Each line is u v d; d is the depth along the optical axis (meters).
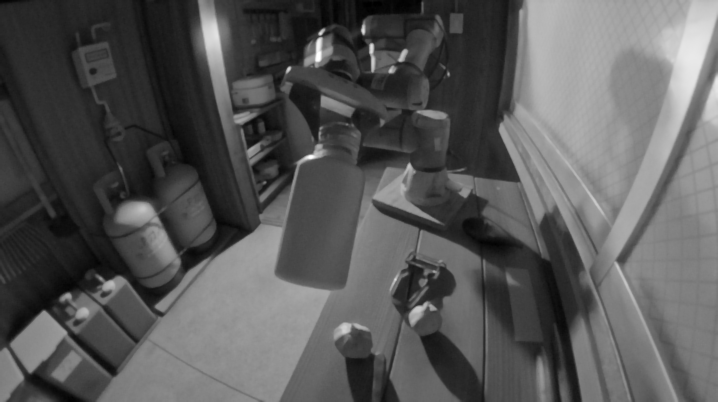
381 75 0.454
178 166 1.474
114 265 1.304
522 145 0.701
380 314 0.444
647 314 0.188
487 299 0.448
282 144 2.372
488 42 0.905
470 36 0.915
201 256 1.670
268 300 1.418
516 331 0.386
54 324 0.758
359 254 0.567
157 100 1.462
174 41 1.253
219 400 0.943
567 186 0.467
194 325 1.262
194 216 1.563
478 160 1.183
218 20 1.601
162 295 1.384
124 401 0.860
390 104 0.467
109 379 0.920
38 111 0.798
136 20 1.175
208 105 1.434
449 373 0.346
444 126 0.578
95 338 0.882
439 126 0.574
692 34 0.131
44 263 0.905
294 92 0.305
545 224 0.474
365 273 0.523
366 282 0.504
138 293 1.383
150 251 1.251
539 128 0.646
